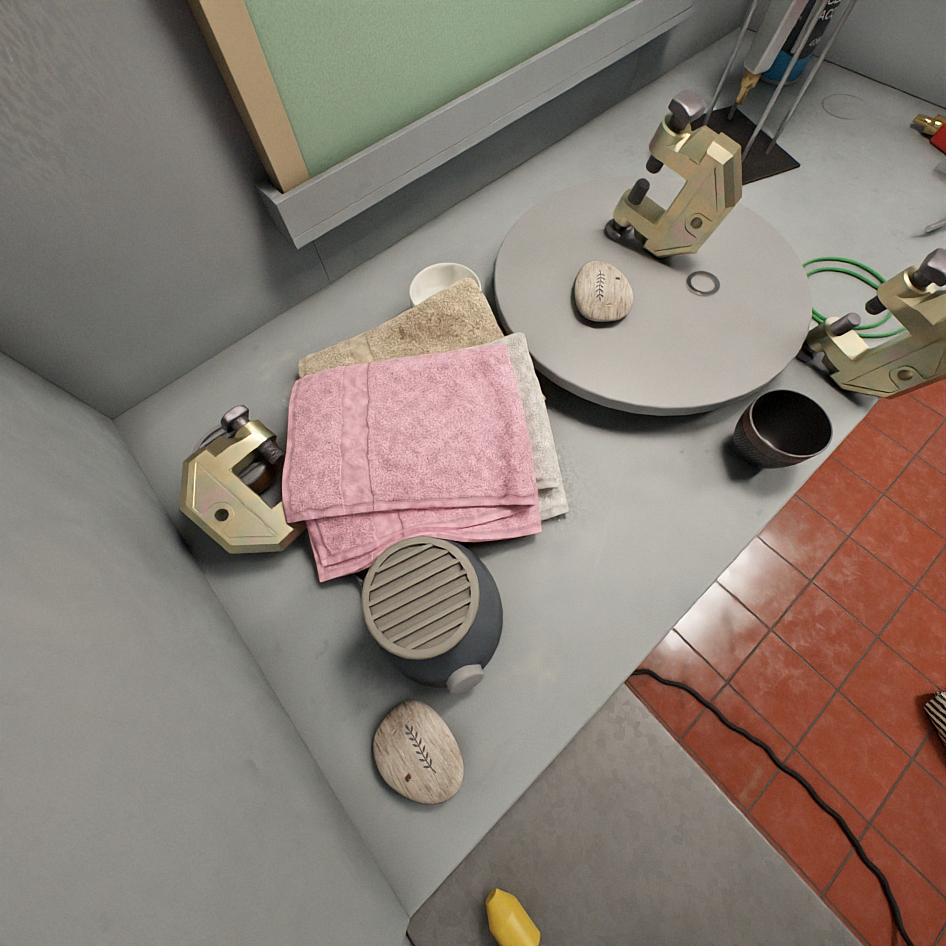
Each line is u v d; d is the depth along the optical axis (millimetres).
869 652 1099
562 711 332
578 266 454
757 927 316
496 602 330
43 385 373
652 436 422
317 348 482
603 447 419
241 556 391
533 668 344
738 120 608
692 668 1101
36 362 372
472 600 264
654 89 652
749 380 390
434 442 359
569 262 457
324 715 337
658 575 369
